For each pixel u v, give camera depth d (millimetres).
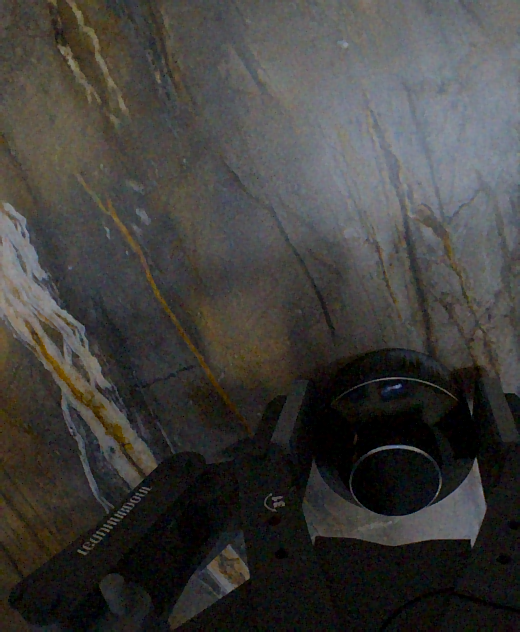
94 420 194
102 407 191
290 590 74
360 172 141
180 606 230
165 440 190
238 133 143
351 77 131
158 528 104
